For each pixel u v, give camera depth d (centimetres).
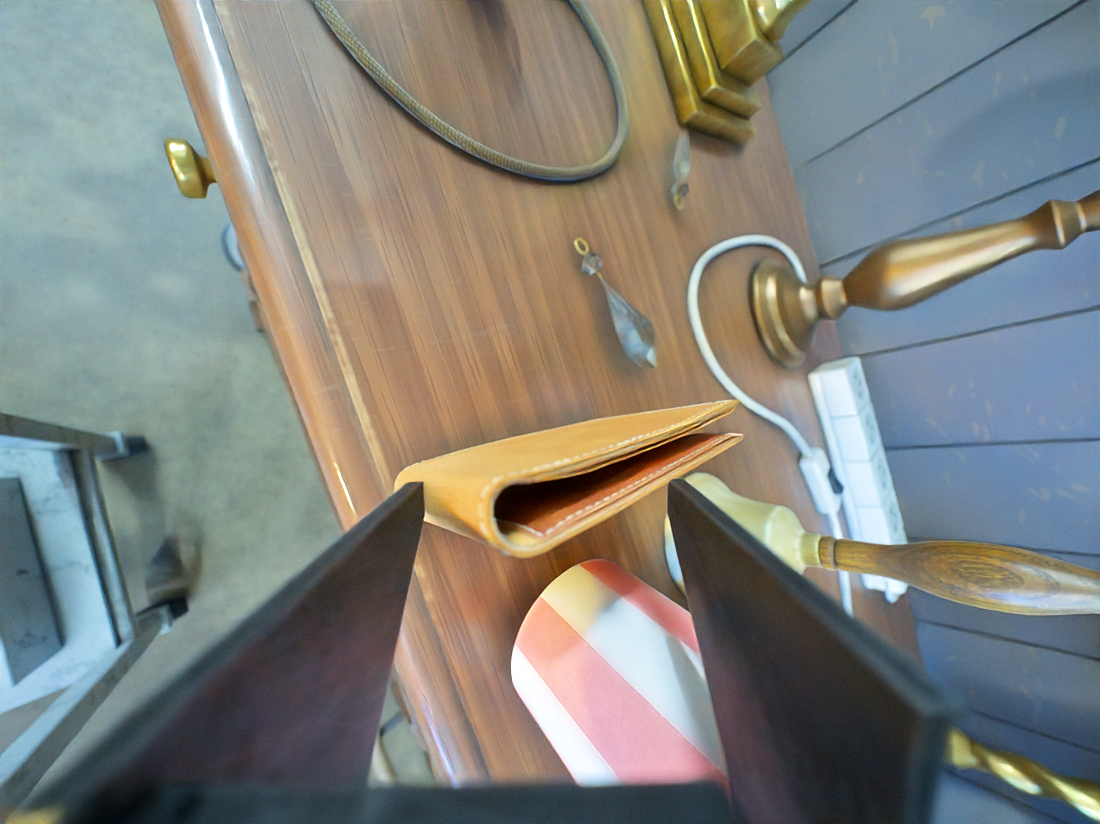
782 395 34.9
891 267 27.6
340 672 6.1
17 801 25.8
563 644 13.1
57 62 64.7
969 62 40.4
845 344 56.7
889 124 46.5
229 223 75.5
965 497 51.2
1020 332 43.3
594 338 21.5
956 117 42.3
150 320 67.7
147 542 63.6
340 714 6.1
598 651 12.3
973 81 40.6
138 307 67.0
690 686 10.5
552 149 21.6
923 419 52.3
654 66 29.8
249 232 13.3
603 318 22.1
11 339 57.8
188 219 72.8
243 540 71.1
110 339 64.3
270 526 73.8
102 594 46.1
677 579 22.3
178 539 65.9
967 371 47.6
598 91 25.0
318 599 5.6
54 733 30.8
